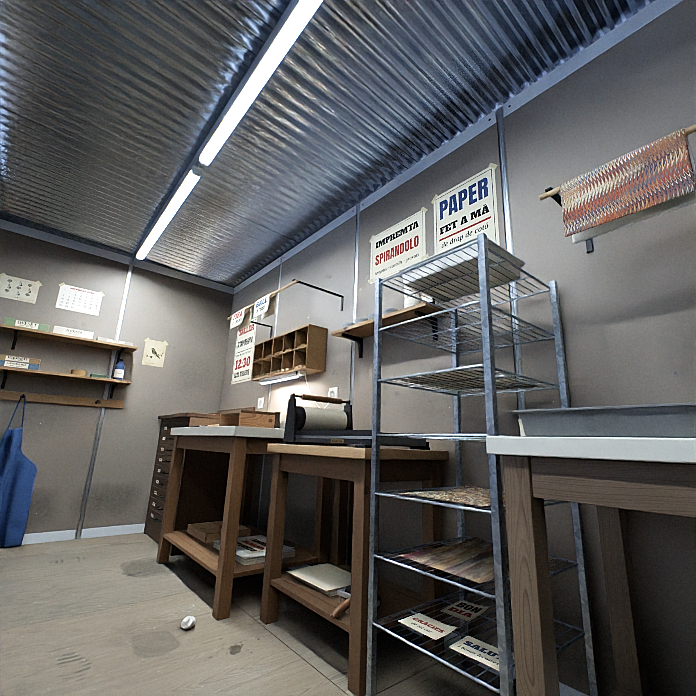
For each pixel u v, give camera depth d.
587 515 1.265
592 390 1.323
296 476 2.602
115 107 2.049
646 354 1.225
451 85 1.805
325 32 1.620
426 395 1.876
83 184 2.649
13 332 2.895
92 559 2.509
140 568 2.372
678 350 1.165
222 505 2.918
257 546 2.162
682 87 1.287
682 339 1.162
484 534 1.521
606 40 1.516
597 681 1.129
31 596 1.907
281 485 1.861
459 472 1.600
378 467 1.313
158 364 3.571
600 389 1.305
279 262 3.438
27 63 1.828
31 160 2.470
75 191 2.739
